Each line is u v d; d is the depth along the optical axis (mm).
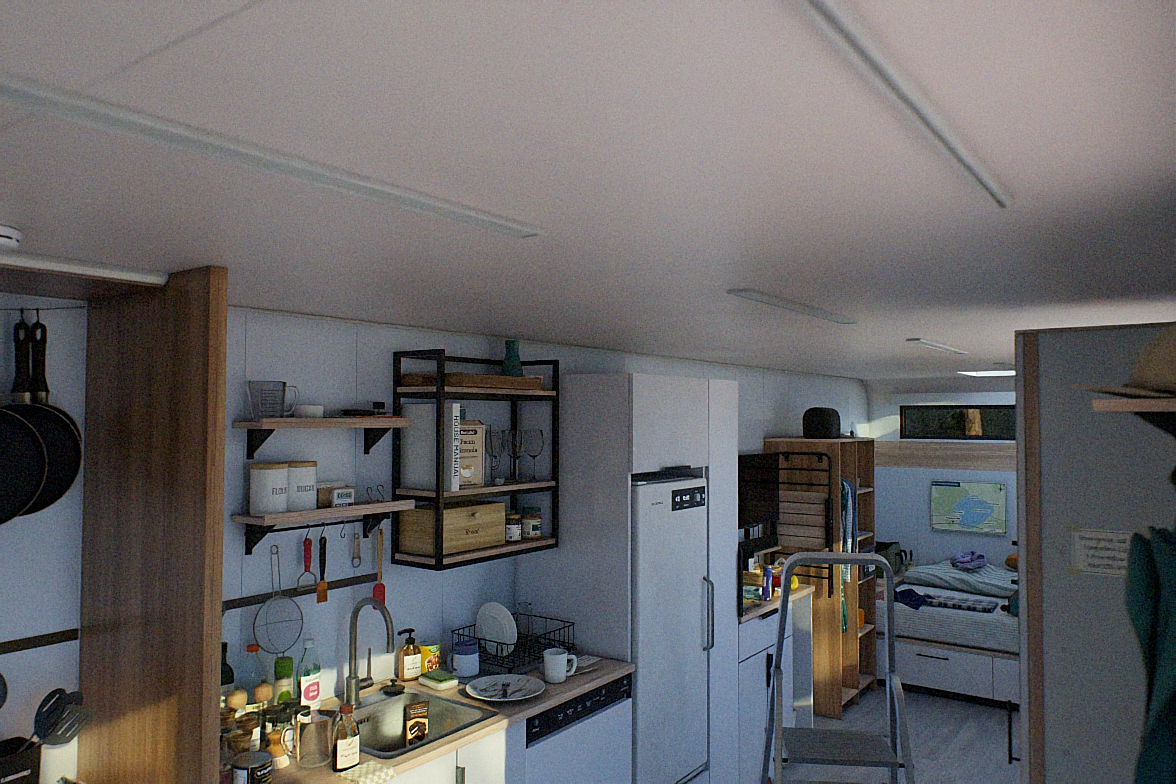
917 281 1993
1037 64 769
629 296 2252
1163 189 1188
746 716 3855
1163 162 1062
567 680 2884
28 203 1281
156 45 734
